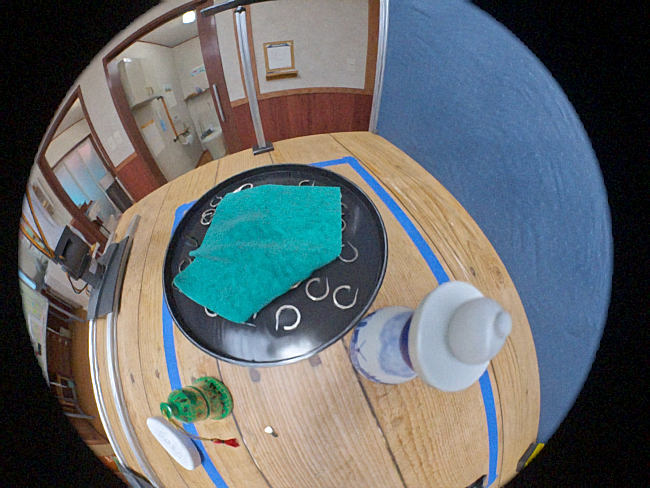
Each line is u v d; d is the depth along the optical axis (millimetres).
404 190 312
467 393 118
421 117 287
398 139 406
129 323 169
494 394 99
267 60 579
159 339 166
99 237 925
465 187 268
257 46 461
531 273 142
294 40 480
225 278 203
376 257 225
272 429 120
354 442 110
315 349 153
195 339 160
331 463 94
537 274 127
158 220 296
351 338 169
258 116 323
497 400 90
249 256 195
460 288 74
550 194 71
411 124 330
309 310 191
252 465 86
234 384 149
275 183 314
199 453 80
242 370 159
